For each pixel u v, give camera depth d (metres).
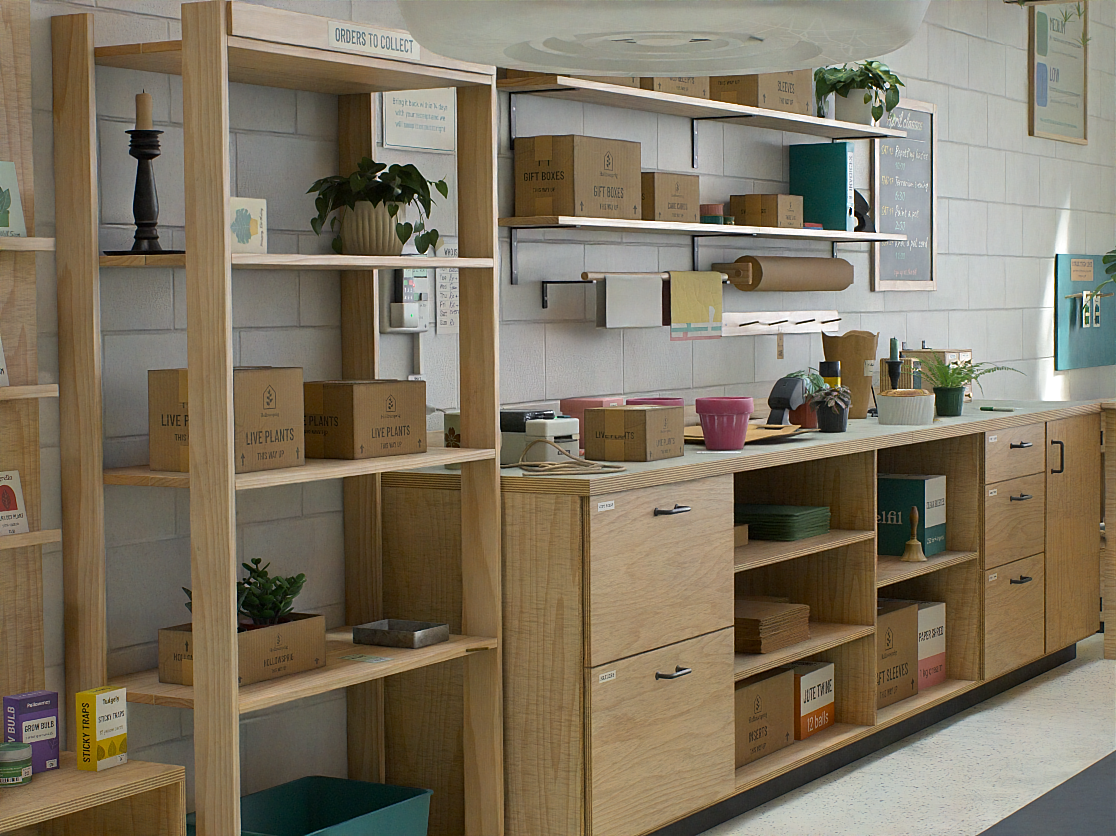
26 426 3.996
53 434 4.085
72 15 4.024
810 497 6.090
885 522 6.616
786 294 6.830
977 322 8.294
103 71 4.180
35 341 4.011
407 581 4.845
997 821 5.361
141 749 4.313
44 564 4.072
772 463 5.359
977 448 6.677
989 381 8.421
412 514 4.829
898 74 7.574
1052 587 7.260
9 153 3.945
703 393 6.358
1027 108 8.732
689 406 6.239
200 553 3.937
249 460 4.069
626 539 4.759
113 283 4.216
